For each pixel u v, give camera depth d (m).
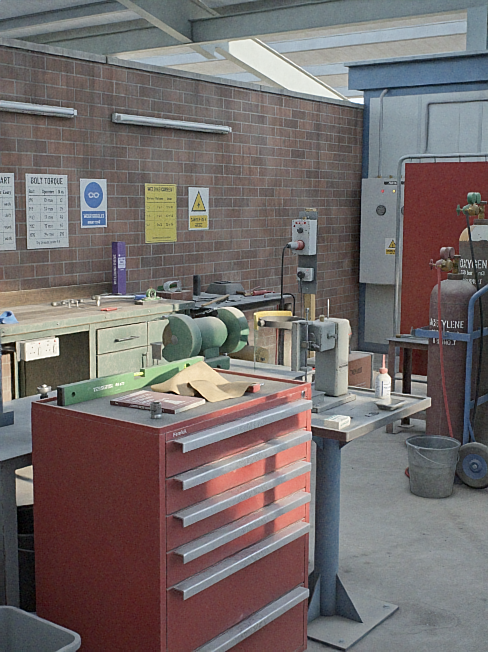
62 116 5.596
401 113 8.479
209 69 19.151
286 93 7.596
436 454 4.501
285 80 17.467
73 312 5.125
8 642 2.169
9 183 5.340
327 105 8.172
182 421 2.180
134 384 2.587
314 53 17.318
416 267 5.953
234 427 2.299
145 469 2.152
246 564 2.396
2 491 2.395
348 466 5.097
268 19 14.250
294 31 13.933
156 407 2.237
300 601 2.643
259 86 7.275
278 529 2.575
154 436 2.123
